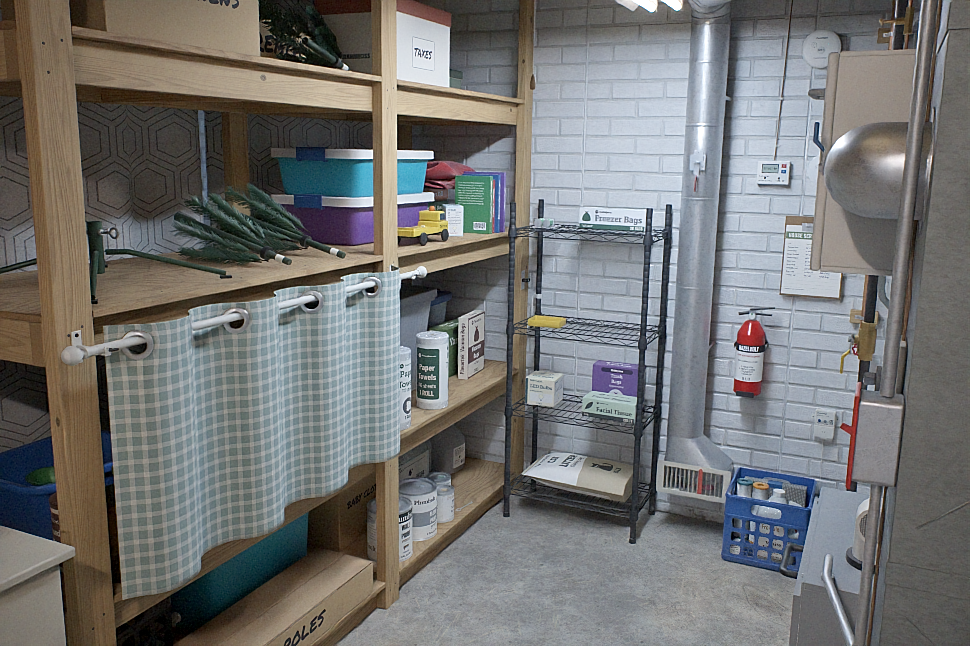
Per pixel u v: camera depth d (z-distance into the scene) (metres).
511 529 3.603
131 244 2.660
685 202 3.371
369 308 2.543
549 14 3.641
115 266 2.365
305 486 2.357
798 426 3.485
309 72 2.341
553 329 3.505
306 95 2.345
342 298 2.346
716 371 3.592
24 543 1.587
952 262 0.906
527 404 3.687
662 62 3.479
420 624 2.867
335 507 3.120
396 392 2.665
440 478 3.574
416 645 2.745
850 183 1.018
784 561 1.565
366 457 2.630
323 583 2.691
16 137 2.274
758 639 2.811
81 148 2.507
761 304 3.467
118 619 1.913
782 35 3.268
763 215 3.411
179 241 2.850
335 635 2.743
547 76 3.690
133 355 1.742
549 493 3.992
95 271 1.909
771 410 3.521
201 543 2.014
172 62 1.902
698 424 3.518
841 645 1.349
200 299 2.051
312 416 2.328
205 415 1.992
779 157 3.349
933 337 0.926
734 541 3.320
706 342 3.459
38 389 2.405
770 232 3.406
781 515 3.225
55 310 1.646
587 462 3.719
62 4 1.598
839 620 1.147
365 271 2.700
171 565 1.855
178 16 1.887
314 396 2.319
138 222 2.741
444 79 3.028
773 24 3.273
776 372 3.487
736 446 3.613
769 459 3.558
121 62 1.777
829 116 1.276
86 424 1.738
